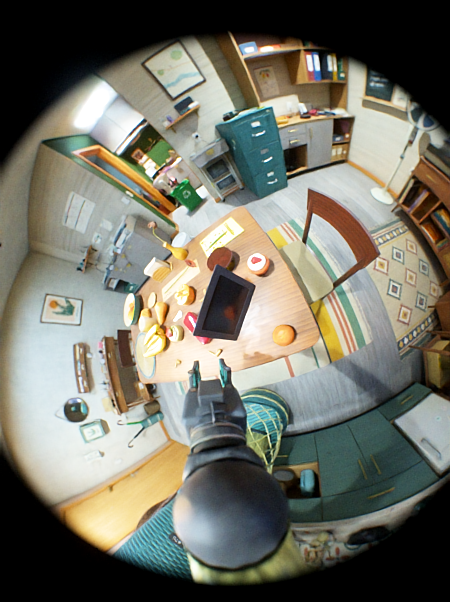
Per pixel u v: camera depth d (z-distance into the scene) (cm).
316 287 57.1
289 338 30.9
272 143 60.2
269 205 124.4
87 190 51.7
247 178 115.0
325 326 89.0
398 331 55.0
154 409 152.1
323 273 56.0
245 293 39.8
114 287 181.7
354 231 27.7
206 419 9.9
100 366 121.2
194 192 160.5
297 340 34.1
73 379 73.4
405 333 50.5
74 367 81.6
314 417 78.0
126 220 109.4
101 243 127.1
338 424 64.4
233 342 42.7
